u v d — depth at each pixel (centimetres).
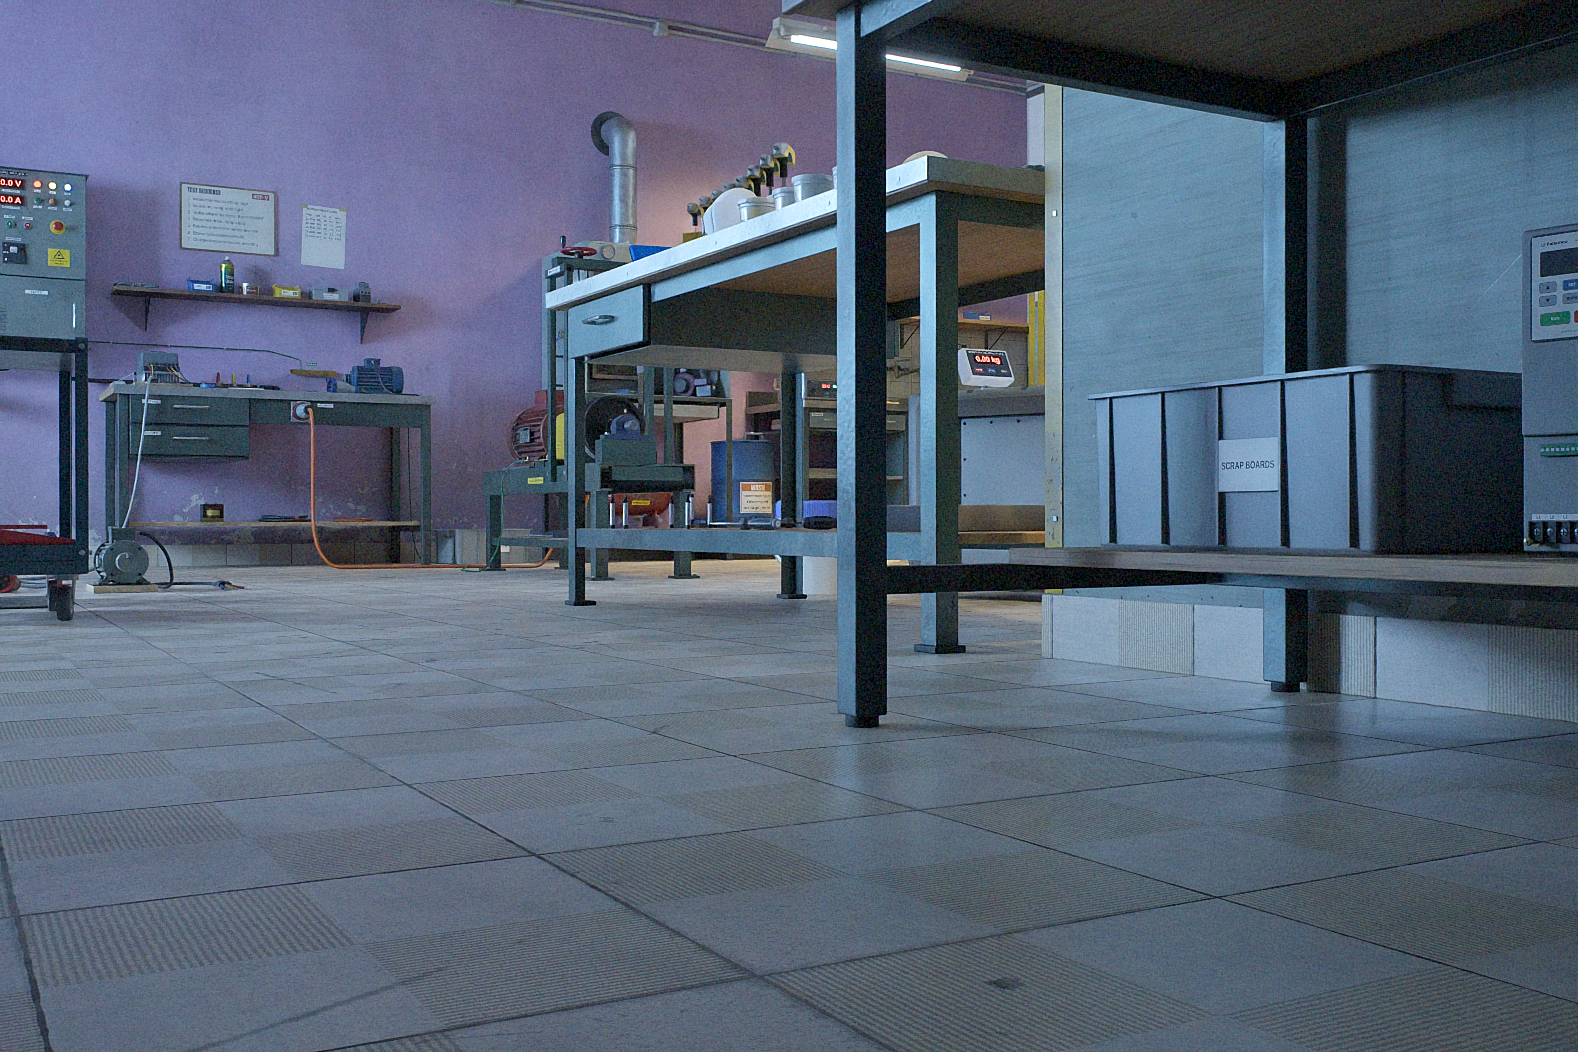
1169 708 175.7
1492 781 126.9
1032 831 106.9
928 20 163.8
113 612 359.9
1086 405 232.0
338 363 754.3
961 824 109.4
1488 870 95.0
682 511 555.9
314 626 311.8
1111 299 227.1
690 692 192.5
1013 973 73.6
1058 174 237.3
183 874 94.5
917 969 74.3
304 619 333.6
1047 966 74.8
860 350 158.9
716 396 795.9
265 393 676.9
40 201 669.3
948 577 165.2
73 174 675.8
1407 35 170.9
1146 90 179.3
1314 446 141.4
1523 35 162.6
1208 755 140.9
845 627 160.6
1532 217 167.7
